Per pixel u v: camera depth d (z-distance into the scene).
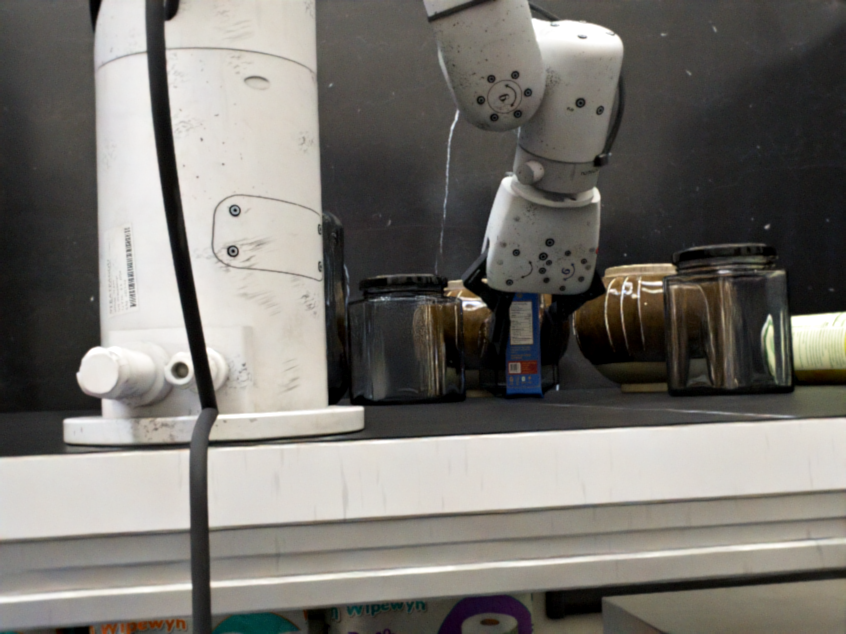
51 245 1.545
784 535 0.446
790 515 0.439
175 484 0.389
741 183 1.733
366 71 1.639
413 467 0.404
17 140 1.546
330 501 0.398
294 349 0.439
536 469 0.412
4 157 1.541
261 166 0.434
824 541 0.442
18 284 1.534
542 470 0.413
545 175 0.929
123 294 0.431
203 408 0.360
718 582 2.166
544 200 0.940
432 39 1.660
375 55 1.643
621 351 1.131
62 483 0.382
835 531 0.450
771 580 2.188
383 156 1.636
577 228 0.970
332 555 0.414
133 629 1.647
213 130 0.427
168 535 0.397
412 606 1.737
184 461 0.390
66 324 1.541
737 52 1.746
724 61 1.741
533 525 0.421
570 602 2.107
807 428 0.432
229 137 0.428
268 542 0.403
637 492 0.418
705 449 0.424
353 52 1.638
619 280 1.142
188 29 0.428
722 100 1.736
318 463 0.398
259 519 0.393
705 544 0.440
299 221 0.447
